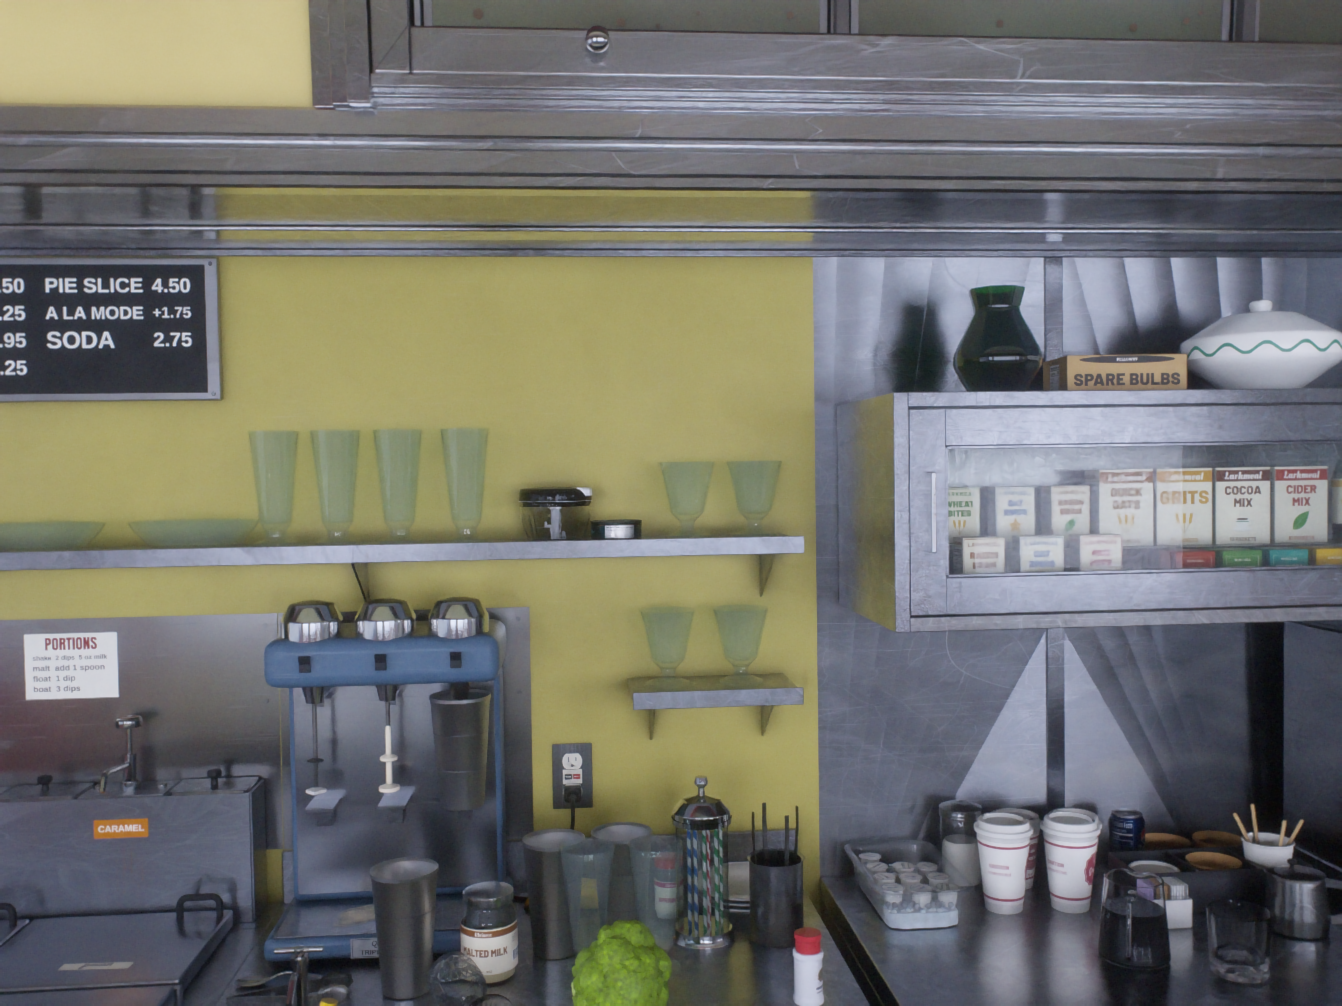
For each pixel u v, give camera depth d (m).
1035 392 1.735
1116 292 2.122
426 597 2.028
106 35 1.519
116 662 1.983
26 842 1.894
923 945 1.796
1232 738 2.169
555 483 2.042
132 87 1.529
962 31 1.605
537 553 1.851
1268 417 1.774
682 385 2.057
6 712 1.970
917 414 1.725
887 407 1.750
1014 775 2.133
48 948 1.760
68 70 1.520
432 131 1.552
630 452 2.052
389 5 1.505
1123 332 2.126
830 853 2.107
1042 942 1.800
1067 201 1.713
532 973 1.717
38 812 1.894
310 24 1.529
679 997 1.631
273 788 2.014
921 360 2.094
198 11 1.526
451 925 1.787
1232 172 1.652
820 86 1.564
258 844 1.964
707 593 2.072
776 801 2.095
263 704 2.008
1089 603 1.757
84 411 1.968
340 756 1.892
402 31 1.510
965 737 2.123
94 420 1.970
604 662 2.059
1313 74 1.624
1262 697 2.171
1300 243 2.072
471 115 1.556
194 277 1.963
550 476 2.041
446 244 1.965
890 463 1.739
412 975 1.635
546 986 1.673
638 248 2.026
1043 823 1.945
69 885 1.902
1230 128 1.650
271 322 1.991
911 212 1.771
